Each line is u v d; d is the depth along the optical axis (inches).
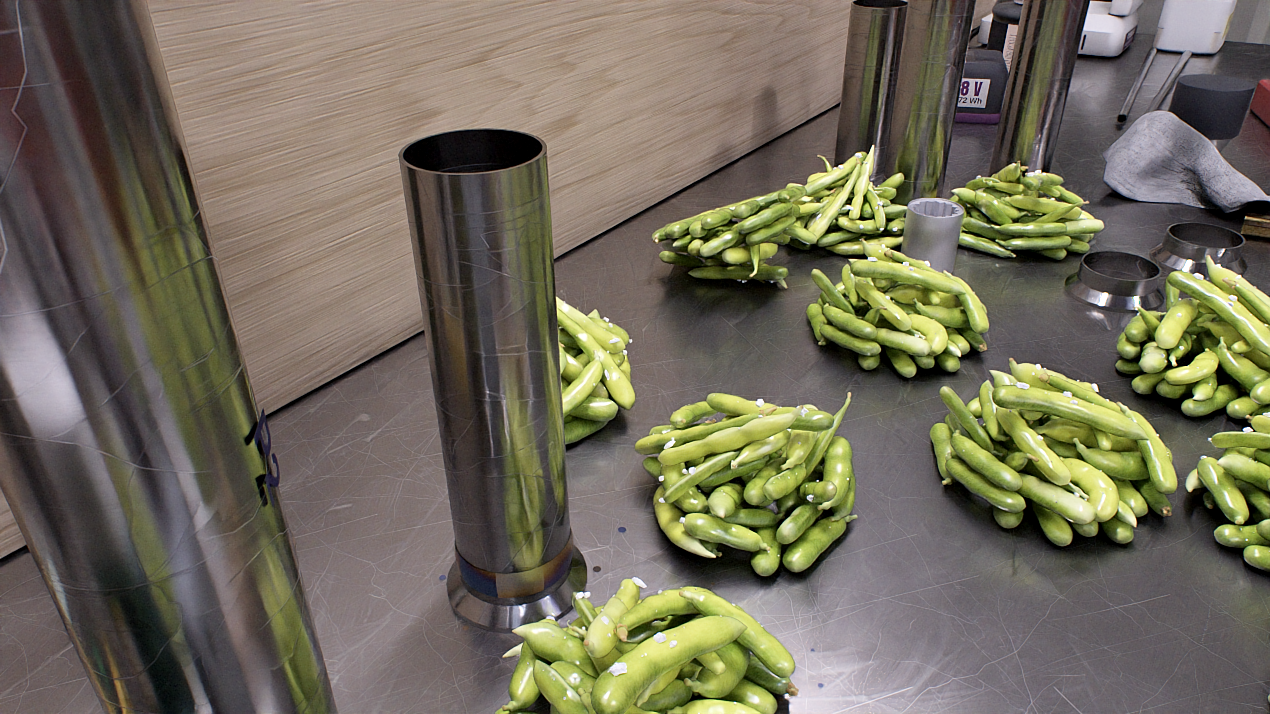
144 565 7.44
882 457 19.58
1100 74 46.75
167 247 6.67
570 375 20.53
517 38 24.22
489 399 13.40
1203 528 17.57
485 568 15.19
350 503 18.50
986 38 52.18
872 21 31.95
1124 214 30.93
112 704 8.35
